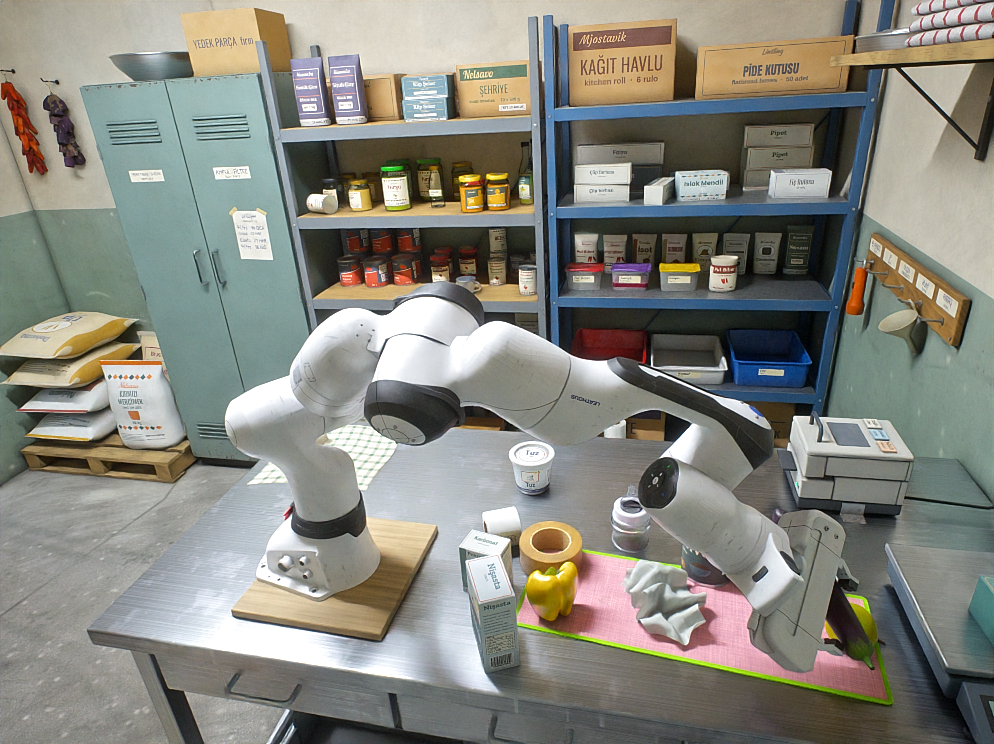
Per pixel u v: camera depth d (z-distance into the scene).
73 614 2.341
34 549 2.704
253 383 2.910
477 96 2.301
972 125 1.386
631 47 2.105
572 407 0.723
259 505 1.369
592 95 2.182
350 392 0.818
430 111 2.283
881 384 1.852
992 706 0.802
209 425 3.081
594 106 2.115
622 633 0.993
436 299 0.776
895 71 1.842
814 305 2.215
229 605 1.102
